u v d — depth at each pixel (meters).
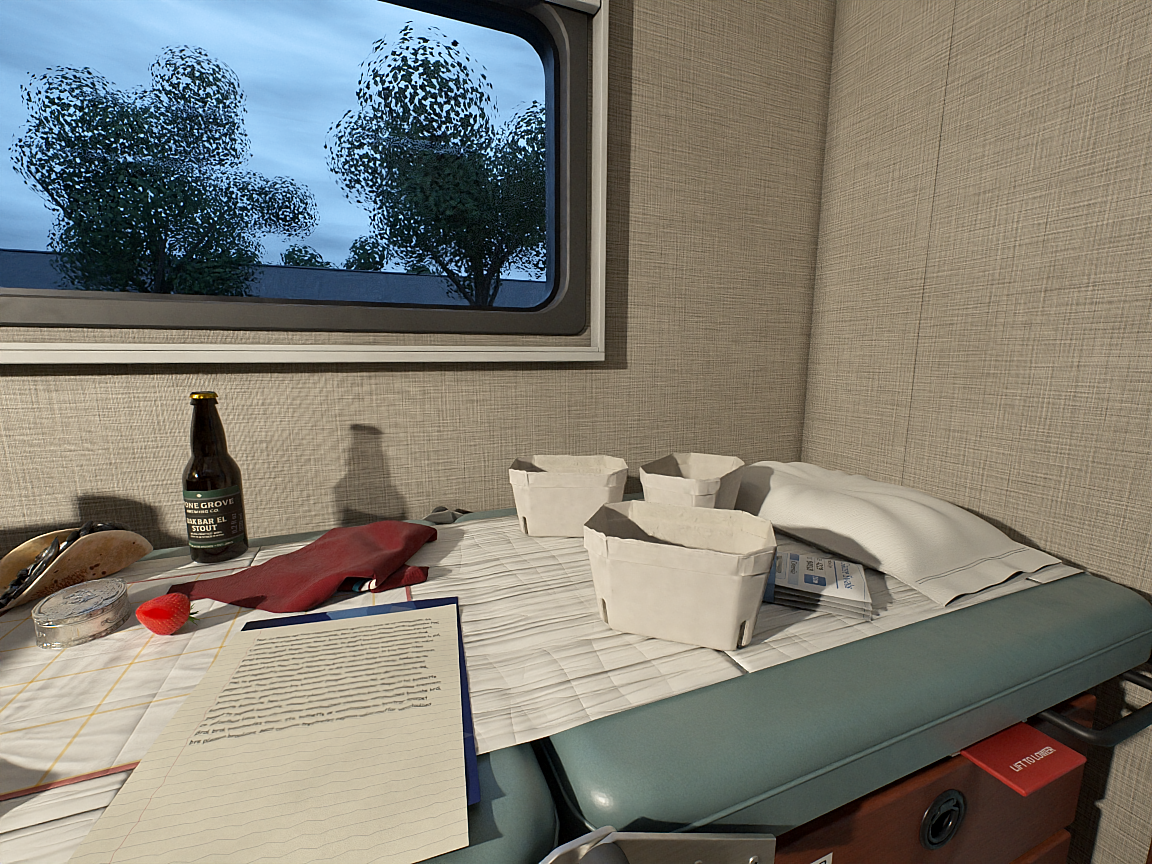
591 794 0.330
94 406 0.723
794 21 1.075
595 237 0.952
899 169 1.002
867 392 1.095
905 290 1.005
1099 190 0.733
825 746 0.374
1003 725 0.466
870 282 1.073
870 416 1.091
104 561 0.608
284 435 0.821
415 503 0.919
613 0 0.920
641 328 1.044
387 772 0.327
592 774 0.337
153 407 0.749
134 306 0.716
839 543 0.668
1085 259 0.752
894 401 1.039
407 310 0.856
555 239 0.976
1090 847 0.786
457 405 0.922
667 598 0.459
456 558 0.678
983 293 0.878
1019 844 0.560
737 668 0.438
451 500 0.944
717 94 1.030
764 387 1.195
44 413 0.703
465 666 0.439
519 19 0.899
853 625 0.508
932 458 0.975
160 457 0.762
